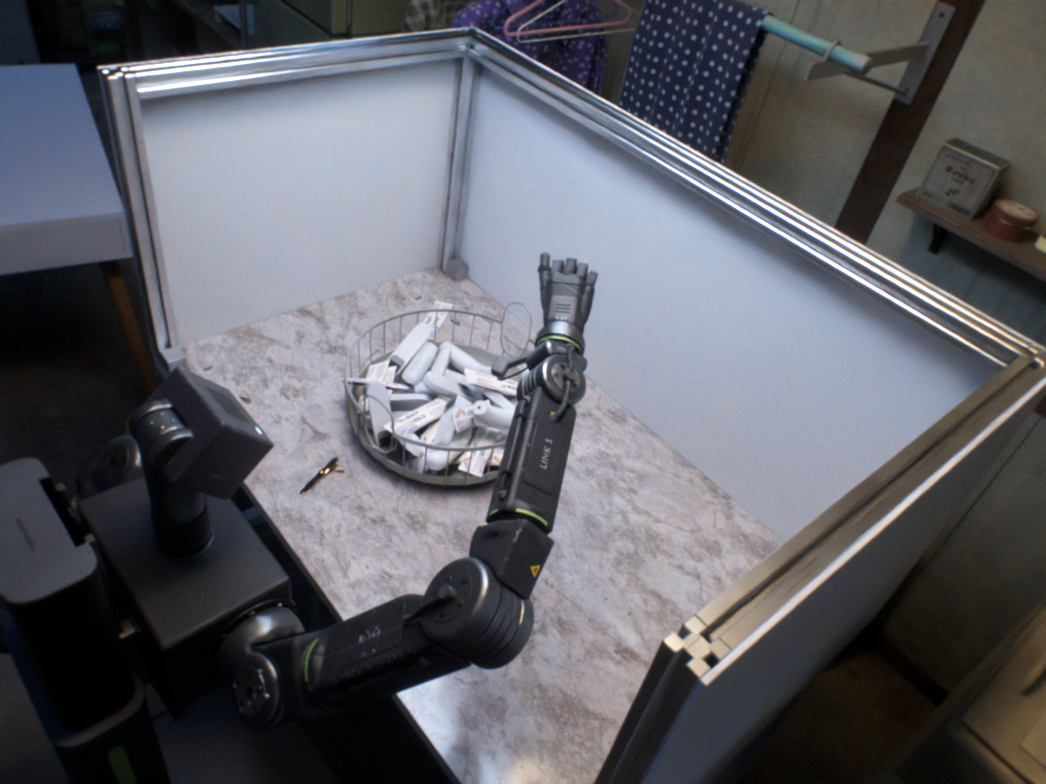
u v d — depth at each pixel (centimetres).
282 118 149.1
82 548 84.0
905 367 118.3
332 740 185.6
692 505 151.4
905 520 82.6
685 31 164.0
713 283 140.3
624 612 131.1
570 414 96.7
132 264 310.6
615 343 165.0
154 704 185.7
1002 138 160.4
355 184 169.0
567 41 203.1
